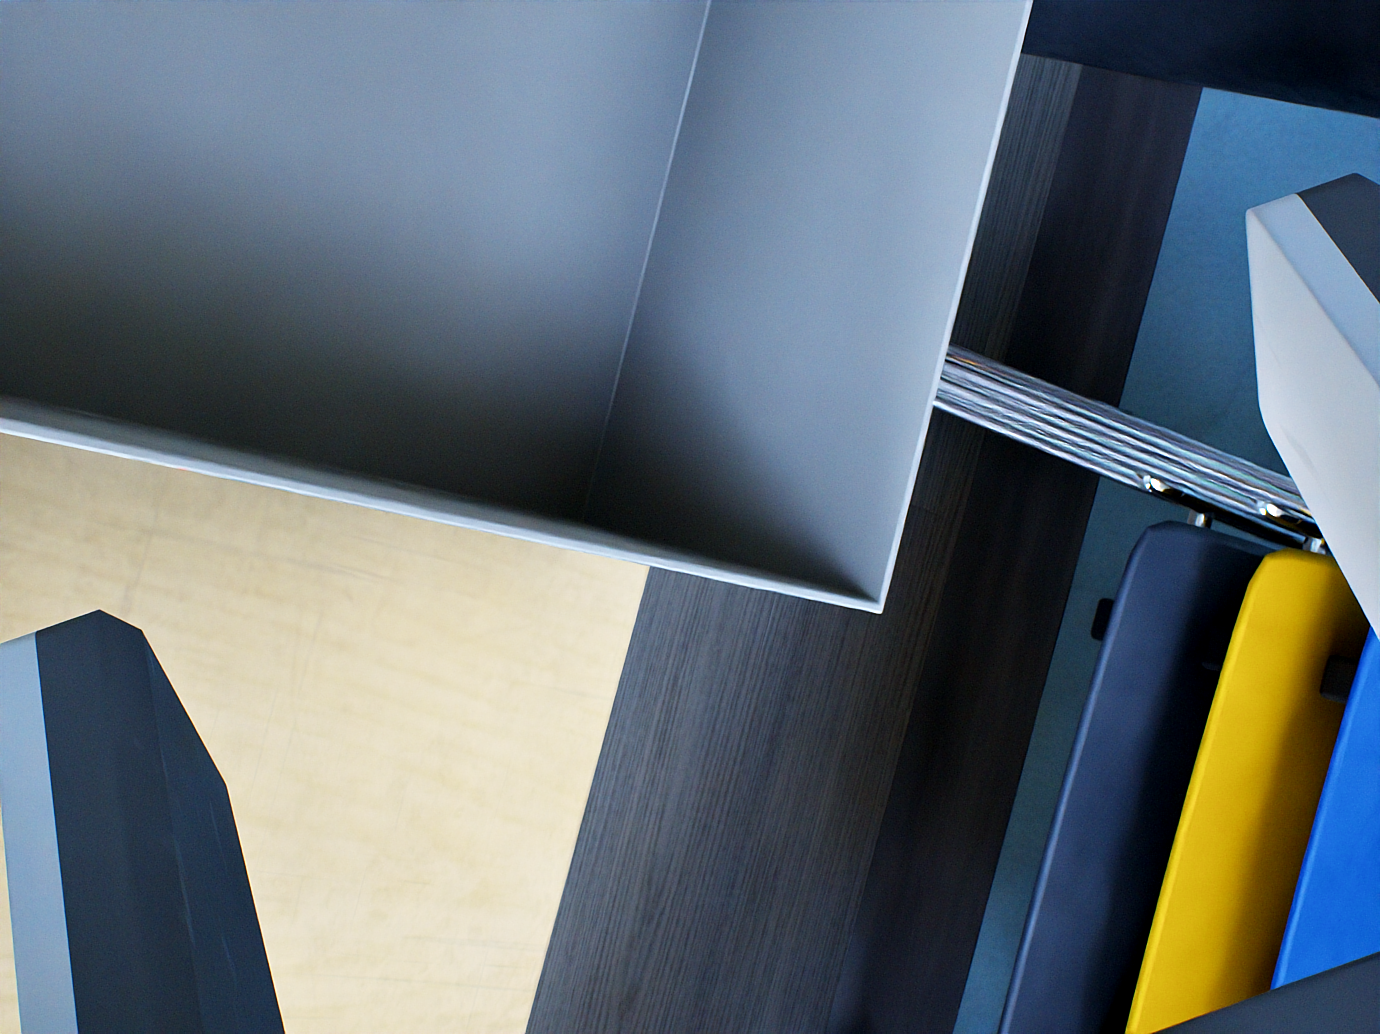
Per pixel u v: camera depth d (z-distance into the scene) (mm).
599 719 676
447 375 609
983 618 2188
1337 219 174
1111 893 1545
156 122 534
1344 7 1772
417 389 603
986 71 606
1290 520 1489
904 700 2192
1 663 173
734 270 638
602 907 1946
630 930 1976
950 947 2156
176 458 442
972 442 2195
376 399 594
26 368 522
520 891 666
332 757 608
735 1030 2101
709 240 643
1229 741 1472
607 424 653
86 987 152
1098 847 1528
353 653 607
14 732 168
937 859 2175
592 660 670
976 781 2167
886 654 2160
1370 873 1456
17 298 517
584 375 644
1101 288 2178
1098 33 1930
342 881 618
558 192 625
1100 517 2149
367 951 629
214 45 541
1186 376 2128
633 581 676
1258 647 1473
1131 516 2135
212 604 572
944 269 606
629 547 550
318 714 602
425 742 630
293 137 561
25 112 510
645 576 680
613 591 671
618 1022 1986
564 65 619
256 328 564
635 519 645
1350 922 1451
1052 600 2156
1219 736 1466
